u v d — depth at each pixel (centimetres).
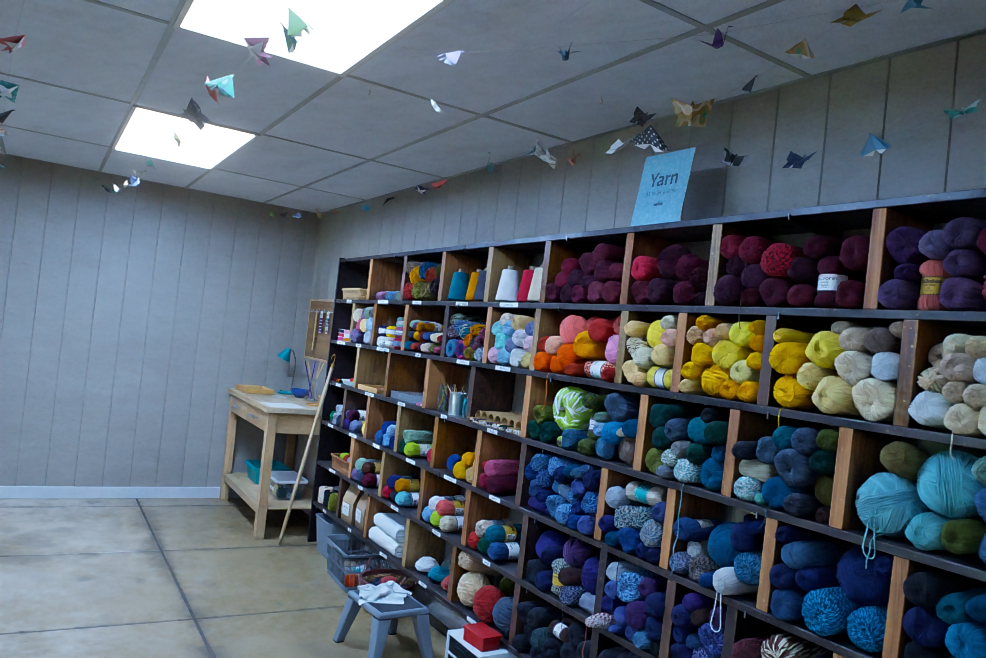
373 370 472.7
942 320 169.2
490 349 334.3
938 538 165.7
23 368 526.9
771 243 216.1
